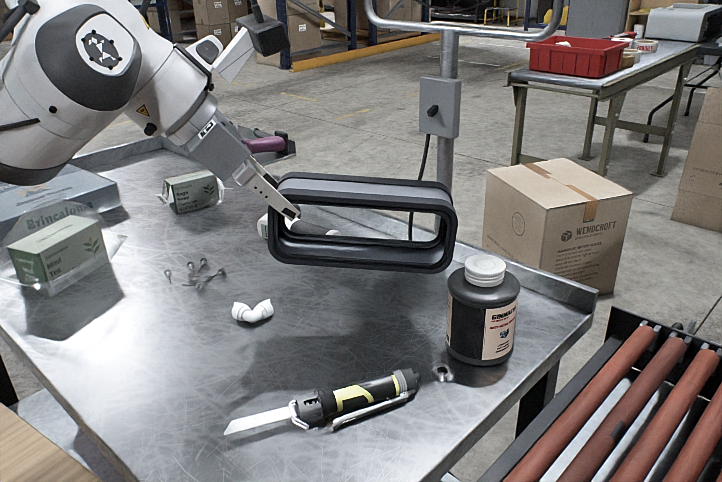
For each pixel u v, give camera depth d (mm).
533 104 4813
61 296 922
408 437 643
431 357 762
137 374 750
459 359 751
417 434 646
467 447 653
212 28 7420
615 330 835
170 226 1137
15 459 699
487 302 696
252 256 1019
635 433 730
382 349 780
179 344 803
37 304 903
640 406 654
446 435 643
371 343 792
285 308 873
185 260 1014
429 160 3701
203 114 620
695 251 2571
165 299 905
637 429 735
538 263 2115
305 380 730
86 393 721
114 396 715
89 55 487
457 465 1578
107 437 656
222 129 602
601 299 2261
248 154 623
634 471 570
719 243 2629
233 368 755
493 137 4075
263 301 848
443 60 896
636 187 3220
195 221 1154
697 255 2540
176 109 595
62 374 754
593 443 602
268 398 704
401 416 671
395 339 799
